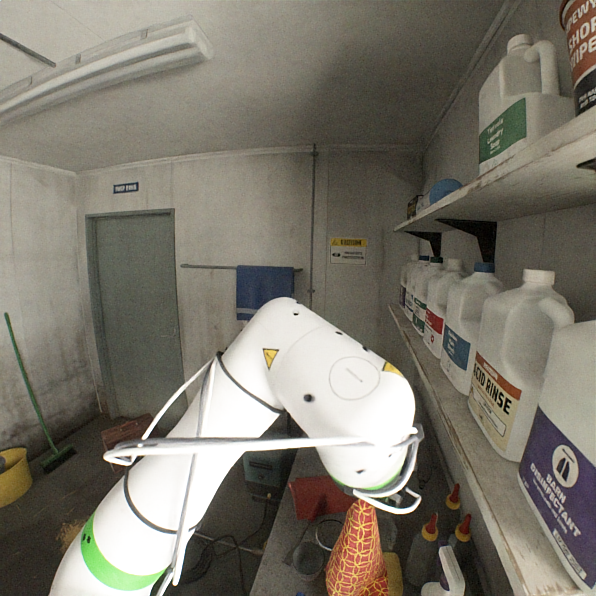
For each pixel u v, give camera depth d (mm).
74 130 1129
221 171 1665
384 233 1566
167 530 217
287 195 1622
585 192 275
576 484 168
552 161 199
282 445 149
